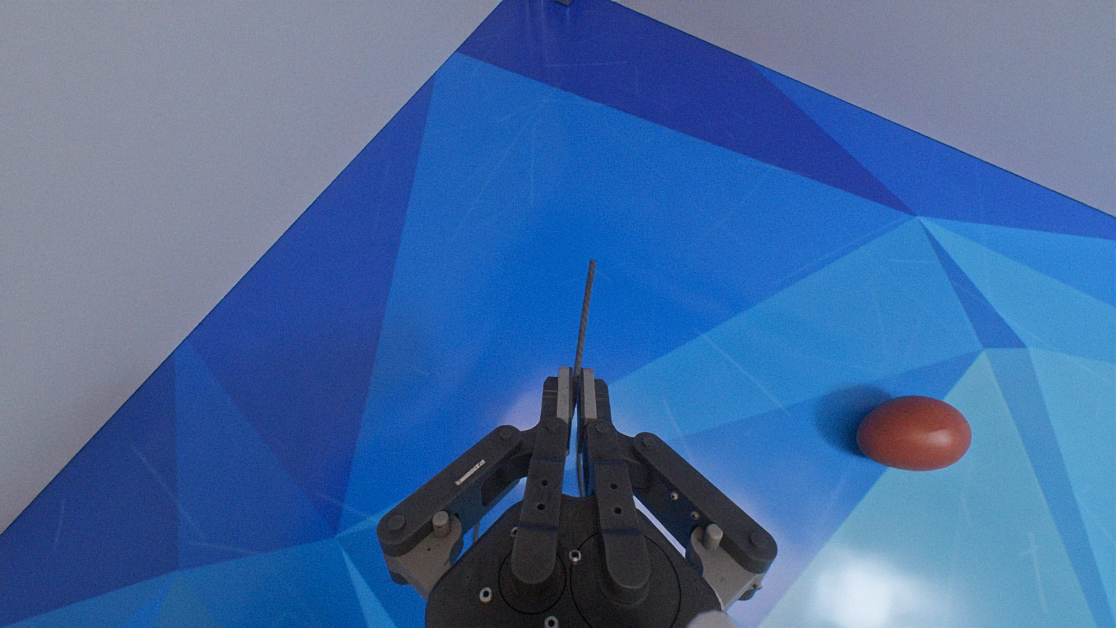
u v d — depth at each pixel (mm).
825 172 447
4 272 279
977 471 354
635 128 472
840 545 341
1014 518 343
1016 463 355
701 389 382
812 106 474
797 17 433
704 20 488
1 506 351
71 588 348
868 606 327
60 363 333
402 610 336
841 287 408
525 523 124
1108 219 421
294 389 394
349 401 389
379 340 406
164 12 278
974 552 336
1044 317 392
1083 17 325
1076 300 396
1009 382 376
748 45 483
